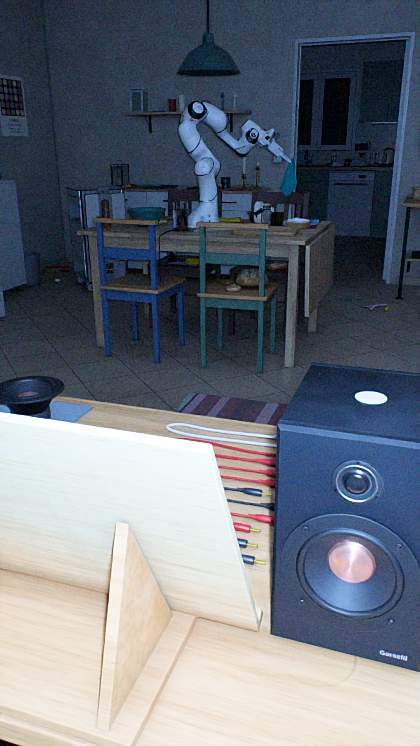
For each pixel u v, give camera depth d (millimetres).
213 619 677
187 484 466
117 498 519
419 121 5216
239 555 542
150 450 444
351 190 8354
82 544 623
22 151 5876
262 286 3383
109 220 3532
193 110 3634
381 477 563
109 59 5891
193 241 3596
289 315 3543
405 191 5430
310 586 625
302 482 593
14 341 4168
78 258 5631
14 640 656
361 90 8164
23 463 521
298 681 618
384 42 8189
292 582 630
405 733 565
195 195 4520
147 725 574
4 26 5471
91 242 3802
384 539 579
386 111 8150
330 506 592
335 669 632
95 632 665
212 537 523
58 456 493
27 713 574
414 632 608
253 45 5439
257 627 657
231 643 665
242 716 582
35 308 4992
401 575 584
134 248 3734
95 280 3883
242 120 5678
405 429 571
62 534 618
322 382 683
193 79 5700
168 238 3574
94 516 562
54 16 5927
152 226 3449
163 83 5800
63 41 5978
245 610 628
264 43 5405
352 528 586
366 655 636
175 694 605
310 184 8516
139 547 586
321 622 641
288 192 4036
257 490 933
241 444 1098
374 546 590
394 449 551
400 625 611
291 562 622
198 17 5511
